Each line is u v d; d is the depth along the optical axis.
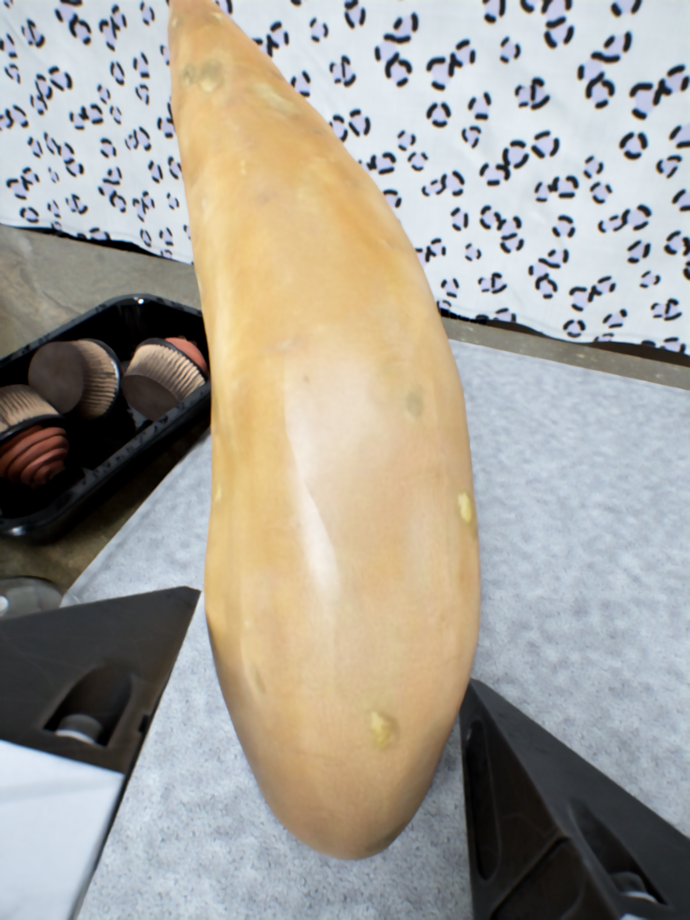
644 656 0.355
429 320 0.119
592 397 0.542
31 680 0.079
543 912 0.090
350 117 0.559
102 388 0.465
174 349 0.467
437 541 0.110
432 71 0.524
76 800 0.062
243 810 0.288
